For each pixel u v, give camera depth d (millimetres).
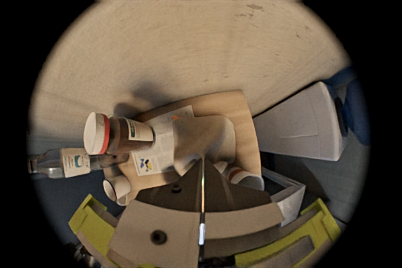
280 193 221
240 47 87
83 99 78
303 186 173
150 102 213
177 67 123
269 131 496
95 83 72
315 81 108
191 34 64
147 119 247
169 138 237
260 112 561
